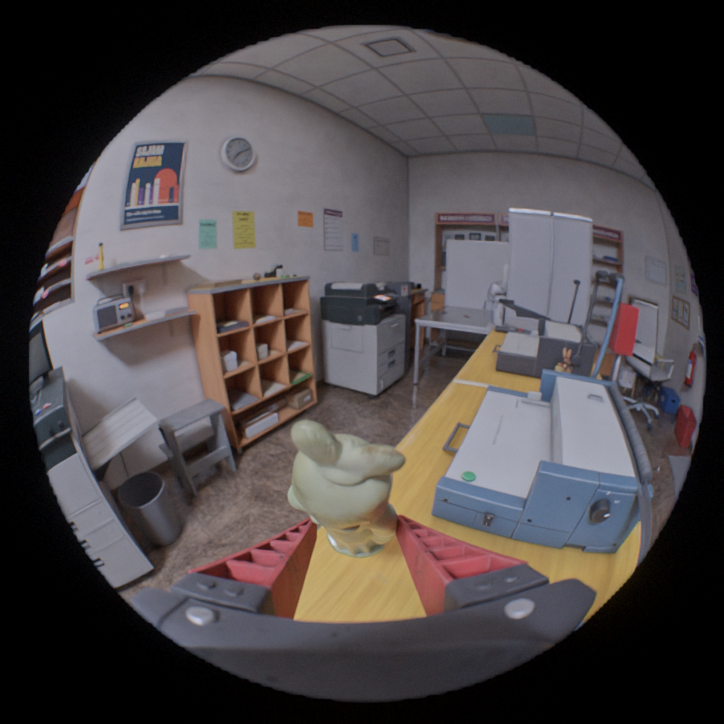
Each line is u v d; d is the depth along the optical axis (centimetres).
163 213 139.7
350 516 8.1
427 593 7.3
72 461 60.2
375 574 33.2
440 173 376.1
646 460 27.0
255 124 172.9
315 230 264.5
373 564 34.8
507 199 340.7
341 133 259.3
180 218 150.9
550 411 59.4
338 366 290.2
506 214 325.3
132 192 114.7
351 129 270.6
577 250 152.0
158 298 153.2
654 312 168.8
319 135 234.5
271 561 8.2
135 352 145.2
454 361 384.6
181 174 139.6
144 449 155.4
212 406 162.0
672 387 224.1
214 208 171.6
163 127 109.6
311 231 260.2
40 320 51.6
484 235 375.0
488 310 355.4
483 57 102.7
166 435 144.6
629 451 31.7
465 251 349.4
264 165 195.5
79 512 57.2
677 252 176.0
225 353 181.7
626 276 279.0
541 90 125.0
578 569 27.1
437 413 75.4
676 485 101.3
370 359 267.6
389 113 243.9
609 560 25.6
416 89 186.2
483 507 37.1
